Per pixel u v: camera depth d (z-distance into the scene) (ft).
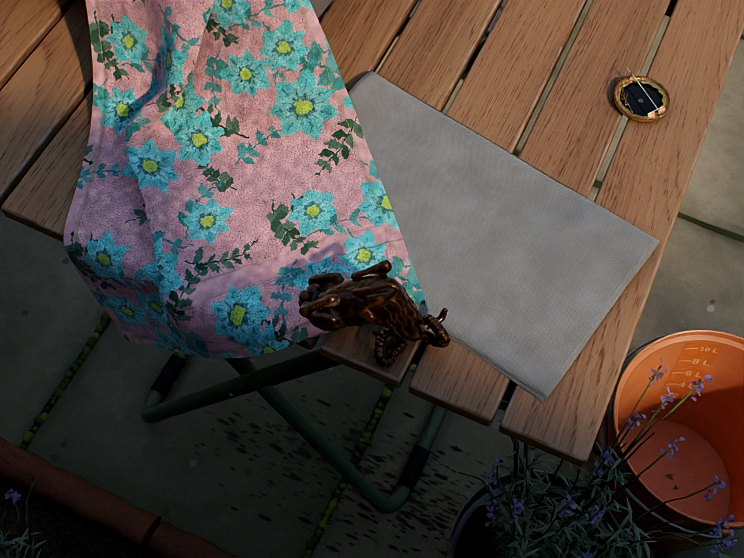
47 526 4.309
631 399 4.574
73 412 4.863
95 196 2.657
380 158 2.741
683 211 5.518
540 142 2.788
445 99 2.867
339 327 2.357
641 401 4.674
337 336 2.477
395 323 2.346
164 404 4.416
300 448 4.788
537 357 2.448
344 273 2.545
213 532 4.584
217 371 4.991
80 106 2.827
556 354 2.452
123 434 4.811
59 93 2.850
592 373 2.437
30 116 2.807
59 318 5.124
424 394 2.416
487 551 3.986
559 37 2.987
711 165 5.675
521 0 3.061
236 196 2.659
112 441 4.792
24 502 4.352
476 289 2.541
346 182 2.681
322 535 4.589
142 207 2.641
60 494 4.218
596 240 2.586
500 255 2.592
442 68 2.917
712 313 5.195
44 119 2.802
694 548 4.574
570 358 2.448
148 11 2.603
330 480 4.720
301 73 2.610
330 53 2.604
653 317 5.177
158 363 5.004
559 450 2.342
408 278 2.538
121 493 4.666
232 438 4.807
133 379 4.959
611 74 2.918
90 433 4.810
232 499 4.663
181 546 4.140
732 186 5.605
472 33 2.988
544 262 2.583
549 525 3.262
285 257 2.570
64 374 4.967
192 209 2.635
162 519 4.609
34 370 4.975
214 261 2.563
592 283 2.553
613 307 2.530
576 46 2.970
